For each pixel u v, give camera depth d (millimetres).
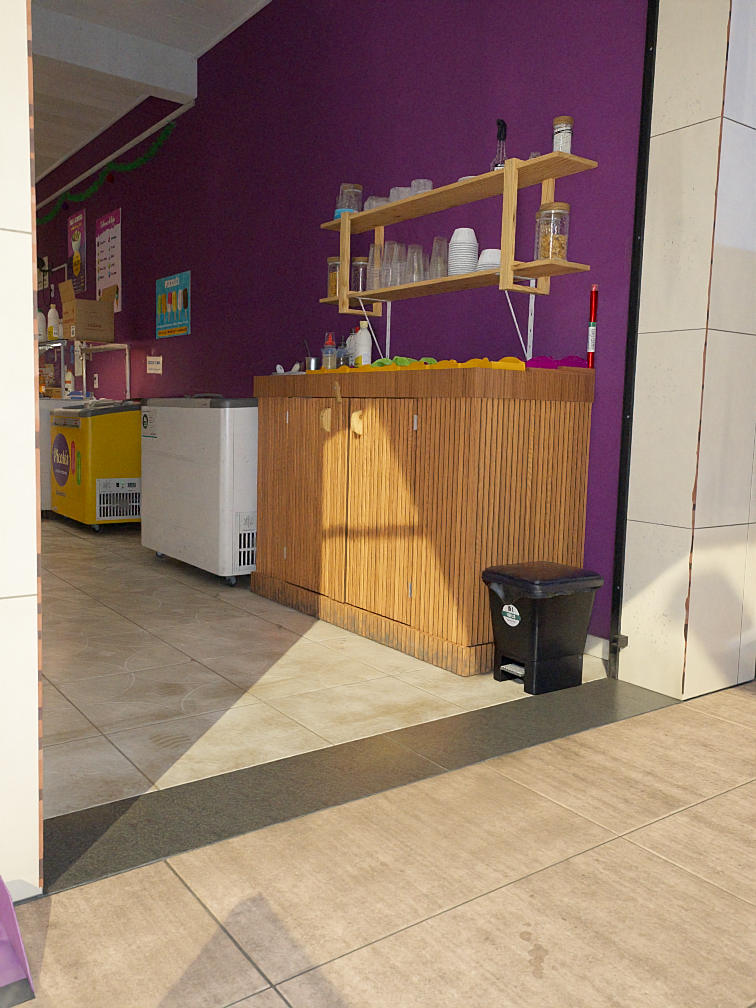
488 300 3360
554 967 1298
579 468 2939
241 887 1487
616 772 2012
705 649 2589
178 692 2490
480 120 3362
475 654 2718
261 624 3301
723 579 2611
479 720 2325
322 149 4297
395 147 3810
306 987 1237
